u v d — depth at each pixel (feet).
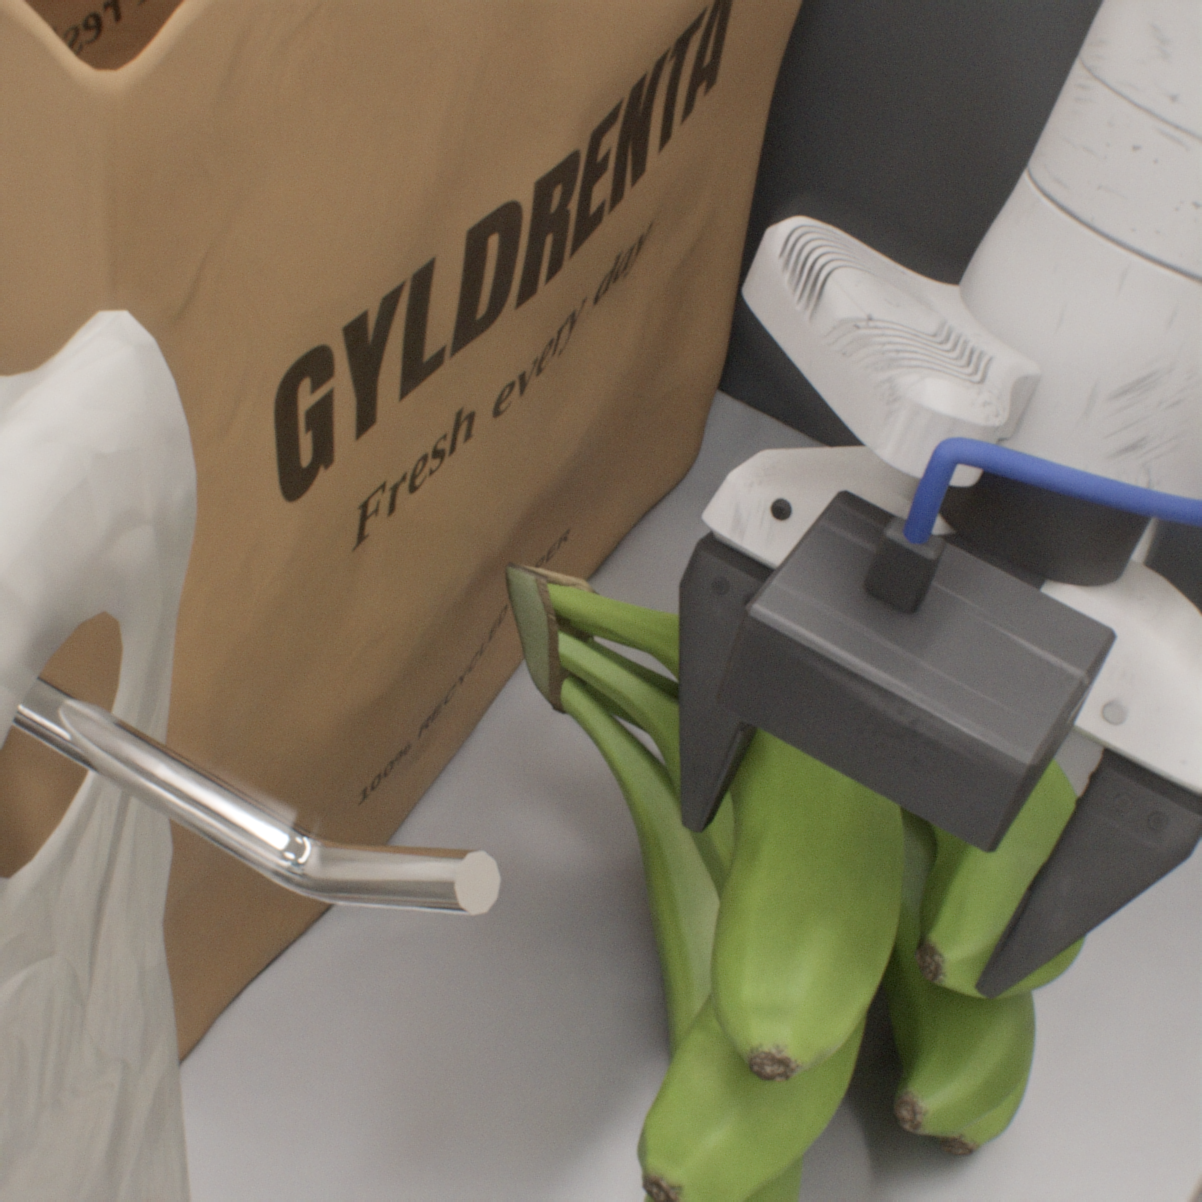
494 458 2.229
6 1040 1.082
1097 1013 2.513
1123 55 1.698
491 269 2.000
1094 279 1.724
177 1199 1.495
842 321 1.735
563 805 2.590
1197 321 1.716
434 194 1.844
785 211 2.758
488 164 1.903
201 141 1.561
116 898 1.166
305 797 2.254
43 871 1.044
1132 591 1.893
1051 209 1.748
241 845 0.942
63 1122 1.207
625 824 2.584
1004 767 1.634
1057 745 1.725
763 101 2.451
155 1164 1.413
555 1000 2.445
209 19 1.508
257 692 2.013
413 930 2.474
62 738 0.961
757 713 1.723
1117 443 1.752
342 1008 2.411
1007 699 1.651
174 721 1.884
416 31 1.693
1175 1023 2.518
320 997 2.415
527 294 2.086
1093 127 1.717
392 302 1.896
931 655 1.666
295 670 2.072
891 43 2.537
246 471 1.837
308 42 1.614
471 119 1.829
